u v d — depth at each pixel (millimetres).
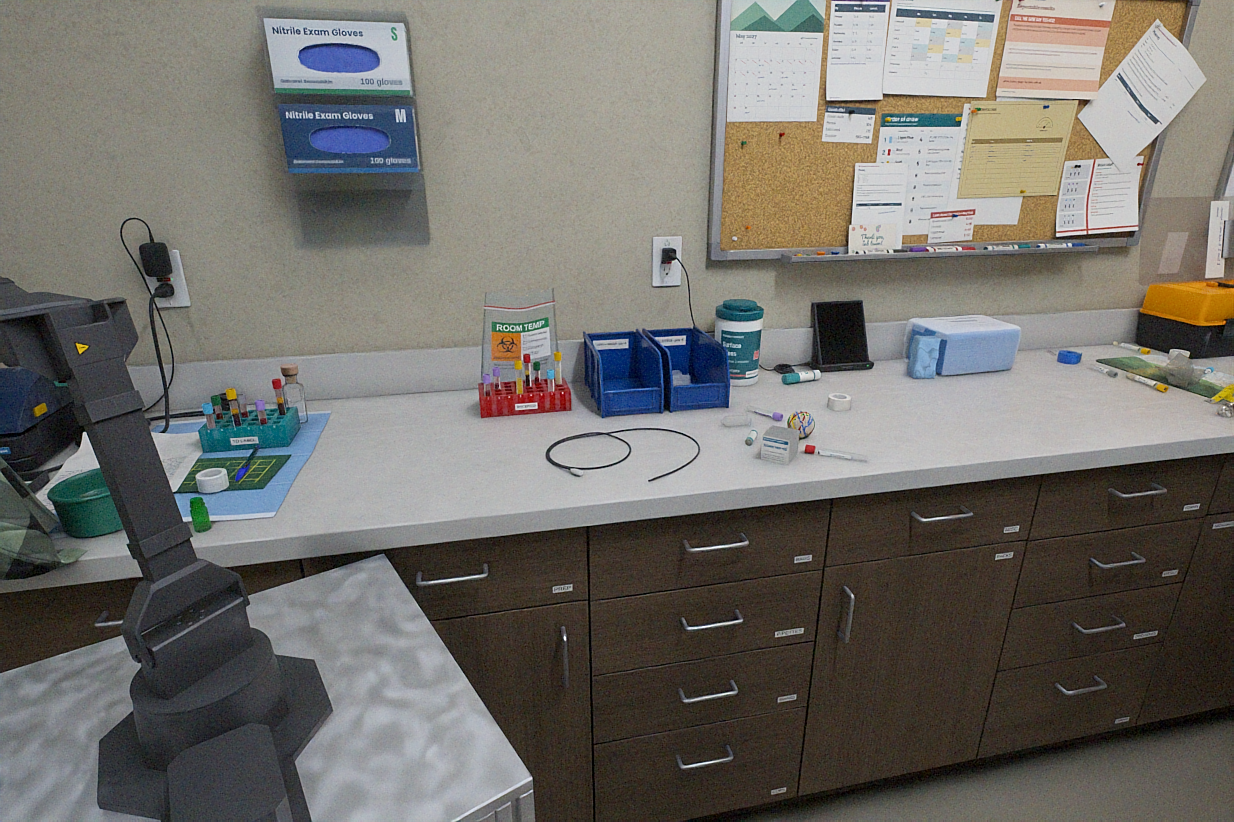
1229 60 1741
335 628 859
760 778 1392
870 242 1657
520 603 1123
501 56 1379
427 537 1019
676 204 1558
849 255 1614
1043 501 1301
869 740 1425
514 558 1092
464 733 703
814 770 1419
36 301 632
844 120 1563
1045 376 1665
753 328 1551
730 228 1592
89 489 1025
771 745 1366
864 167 1609
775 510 1171
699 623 1219
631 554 1138
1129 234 1838
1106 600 1437
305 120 1278
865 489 1168
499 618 1124
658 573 1163
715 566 1184
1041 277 1840
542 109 1429
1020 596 1376
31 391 1176
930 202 1679
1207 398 1513
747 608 1232
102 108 1265
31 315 553
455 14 1337
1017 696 1481
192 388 1446
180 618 659
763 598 1232
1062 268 1845
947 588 1324
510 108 1415
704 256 1615
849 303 1724
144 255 1325
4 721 719
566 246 1536
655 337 1620
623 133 1480
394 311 1503
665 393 1457
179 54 1263
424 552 1053
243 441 1245
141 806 615
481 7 1342
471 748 685
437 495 1088
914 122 1600
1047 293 1862
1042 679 1479
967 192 1690
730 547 1136
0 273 1319
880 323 1762
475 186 1452
